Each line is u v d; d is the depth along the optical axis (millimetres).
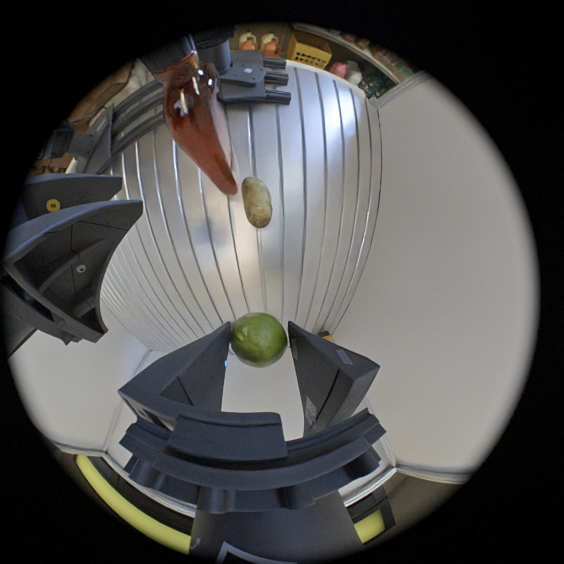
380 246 209
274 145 94
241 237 204
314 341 56
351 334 381
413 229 100
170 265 201
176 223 153
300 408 273
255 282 274
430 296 89
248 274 258
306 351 59
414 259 118
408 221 105
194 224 166
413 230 101
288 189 155
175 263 203
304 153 108
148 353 406
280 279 279
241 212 173
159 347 423
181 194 127
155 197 103
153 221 131
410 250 123
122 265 150
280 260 248
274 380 386
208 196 140
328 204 176
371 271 263
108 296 174
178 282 233
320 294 333
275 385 366
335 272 290
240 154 100
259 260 253
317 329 464
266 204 139
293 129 70
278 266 257
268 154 106
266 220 159
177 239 173
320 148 95
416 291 123
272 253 236
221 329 72
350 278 312
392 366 169
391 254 180
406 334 146
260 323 76
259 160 113
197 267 224
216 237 193
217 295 279
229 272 246
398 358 156
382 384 184
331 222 202
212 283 255
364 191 147
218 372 55
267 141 88
